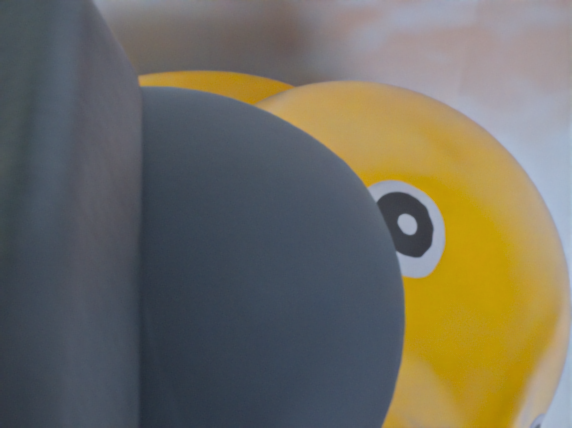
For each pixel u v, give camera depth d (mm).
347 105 75
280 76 126
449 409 61
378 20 122
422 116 75
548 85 129
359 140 71
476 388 63
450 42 125
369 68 125
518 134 133
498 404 65
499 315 67
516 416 67
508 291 68
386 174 69
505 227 71
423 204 68
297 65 125
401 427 55
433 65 126
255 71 125
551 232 77
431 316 64
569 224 141
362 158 70
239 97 111
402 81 127
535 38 125
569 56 127
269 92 113
